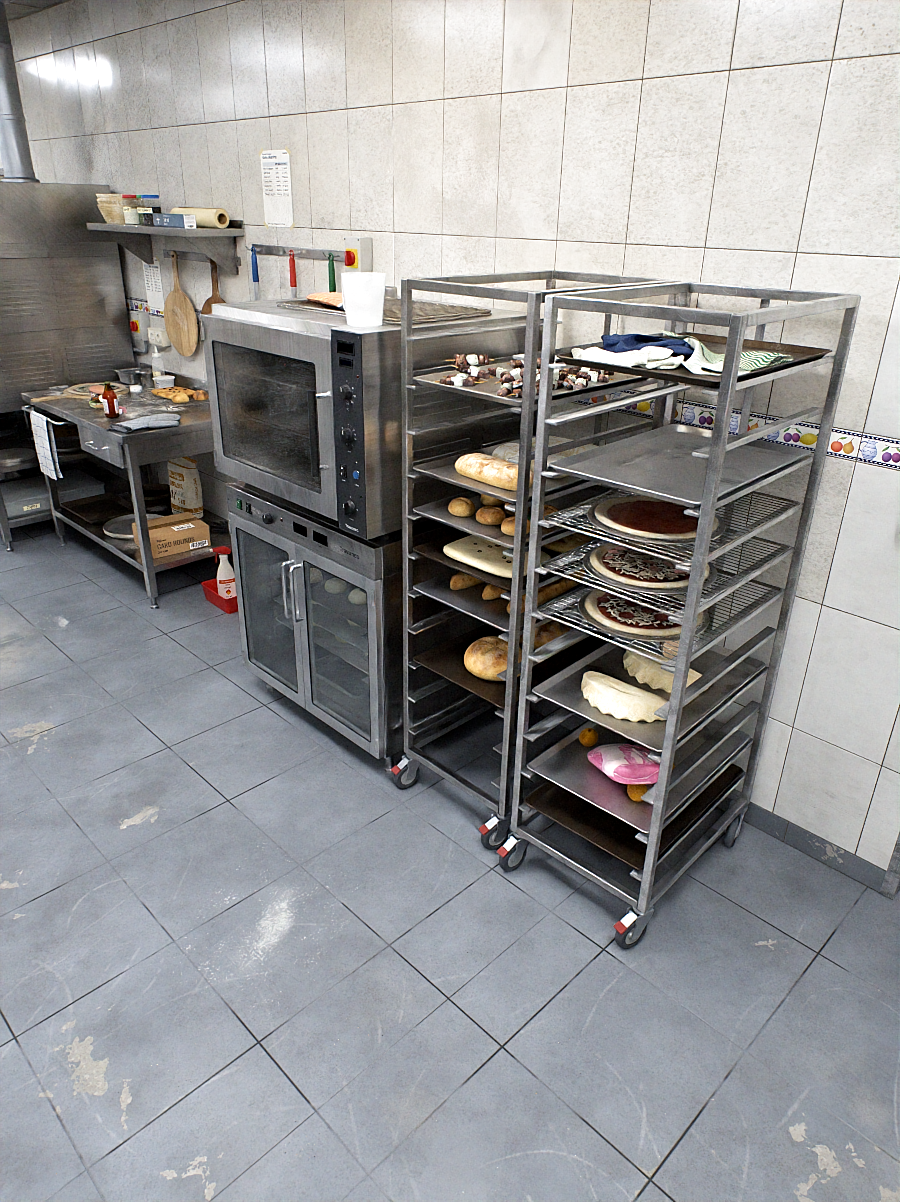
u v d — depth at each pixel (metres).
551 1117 1.799
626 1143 1.752
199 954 2.173
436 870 2.463
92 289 4.479
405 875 2.442
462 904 2.345
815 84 1.924
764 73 1.994
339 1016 2.014
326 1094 1.837
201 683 3.397
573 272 2.446
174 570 4.434
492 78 2.547
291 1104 1.815
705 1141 1.758
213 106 3.604
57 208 4.234
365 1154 1.722
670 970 2.153
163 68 3.792
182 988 2.078
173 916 2.287
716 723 2.527
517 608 2.178
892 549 2.104
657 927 2.281
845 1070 1.910
